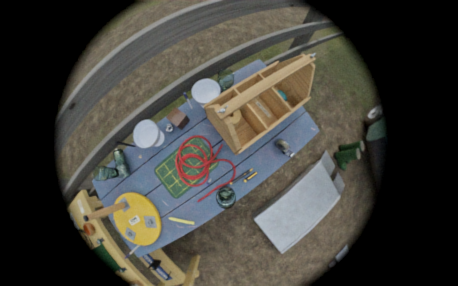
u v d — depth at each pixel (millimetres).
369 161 1339
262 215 1160
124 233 516
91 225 496
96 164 641
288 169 1347
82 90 279
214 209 561
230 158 593
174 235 543
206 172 583
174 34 357
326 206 1169
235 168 582
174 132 611
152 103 605
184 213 559
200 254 1219
